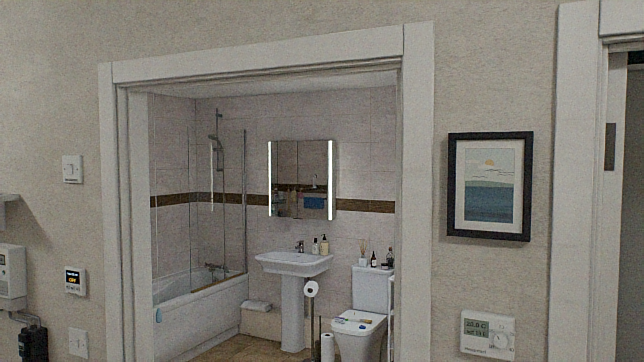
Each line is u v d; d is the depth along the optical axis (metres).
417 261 0.967
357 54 1.000
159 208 4.591
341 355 3.721
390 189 4.053
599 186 0.848
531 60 0.861
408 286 0.979
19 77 1.569
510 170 0.874
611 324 0.917
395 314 1.118
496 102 0.892
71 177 1.463
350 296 4.288
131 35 1.321
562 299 0.848
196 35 1.214
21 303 1.606
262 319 4.593
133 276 1.417
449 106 0.933
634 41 0.811
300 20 1.073
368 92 4.093
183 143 4.850
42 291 1.581
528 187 0.851
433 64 0.931
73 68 1.442
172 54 1.238
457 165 0.917
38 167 1.551
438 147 0.947
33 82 1.536
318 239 4.405
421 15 0.947
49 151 1.520
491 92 0.895
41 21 1.499
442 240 0.955
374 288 3.998
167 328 3.836
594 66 0.804
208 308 4.271
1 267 1.581
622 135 0.890
